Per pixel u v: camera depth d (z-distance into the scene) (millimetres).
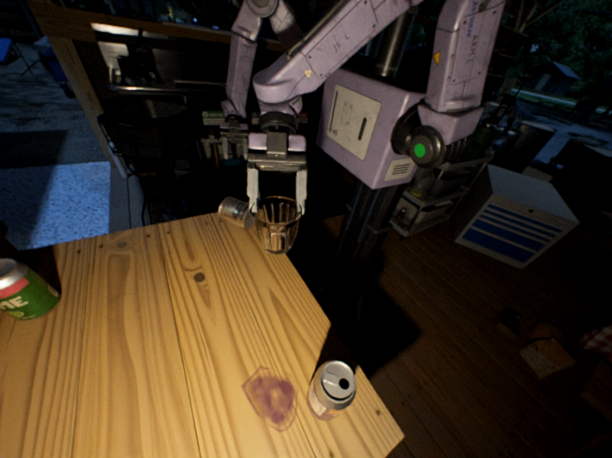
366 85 560
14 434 322
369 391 431
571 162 3475
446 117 421
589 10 11861
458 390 1301
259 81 367
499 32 3886
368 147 604
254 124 2289
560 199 2115
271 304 534
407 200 2249
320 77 369
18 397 351
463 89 396
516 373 1428
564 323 1792
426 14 3341
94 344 418
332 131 716
